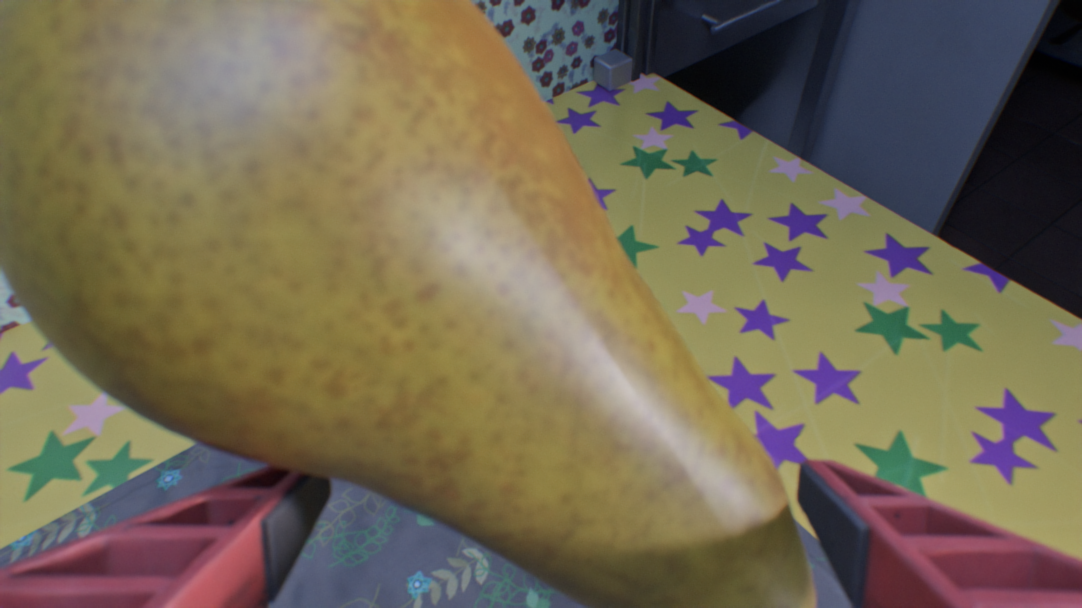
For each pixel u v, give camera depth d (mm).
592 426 84
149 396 77
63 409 486
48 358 516
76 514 433
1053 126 2200
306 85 69
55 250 70
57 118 68
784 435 460
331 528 423
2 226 74
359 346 74
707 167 650
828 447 454
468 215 76
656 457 88
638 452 87
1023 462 444
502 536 90
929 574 79
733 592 95
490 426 81
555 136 91
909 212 1602
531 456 83
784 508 100
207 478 447
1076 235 1875
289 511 102
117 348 73
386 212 72
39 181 69
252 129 67
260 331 71
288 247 69
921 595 80
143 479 448
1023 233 1885
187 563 90
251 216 68
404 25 76
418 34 77
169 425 81
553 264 82
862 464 445
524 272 80
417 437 80
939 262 562
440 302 76
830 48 1349
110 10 68
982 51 1328
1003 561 87
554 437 83
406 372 76
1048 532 414
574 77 735
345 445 81
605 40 731
